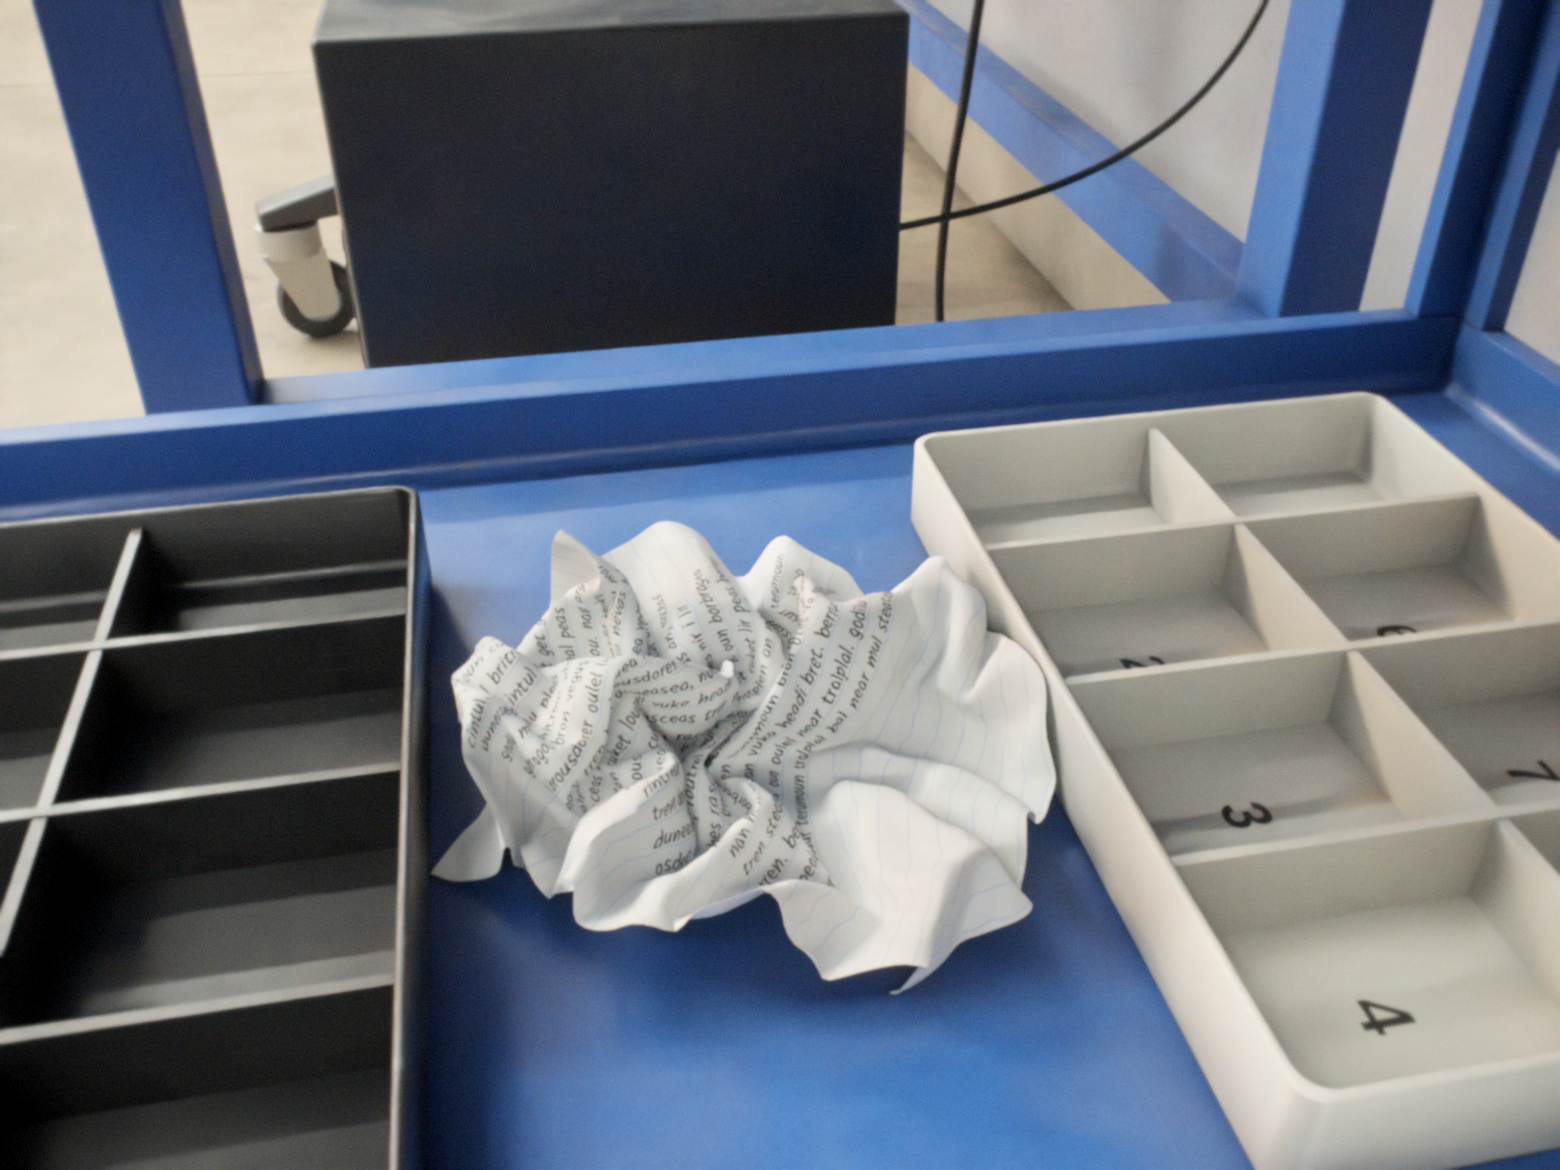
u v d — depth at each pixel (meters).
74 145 0.542
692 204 0.709
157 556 0.468
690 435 0.562
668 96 0.678
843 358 0.566
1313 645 0.420
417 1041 0.304
